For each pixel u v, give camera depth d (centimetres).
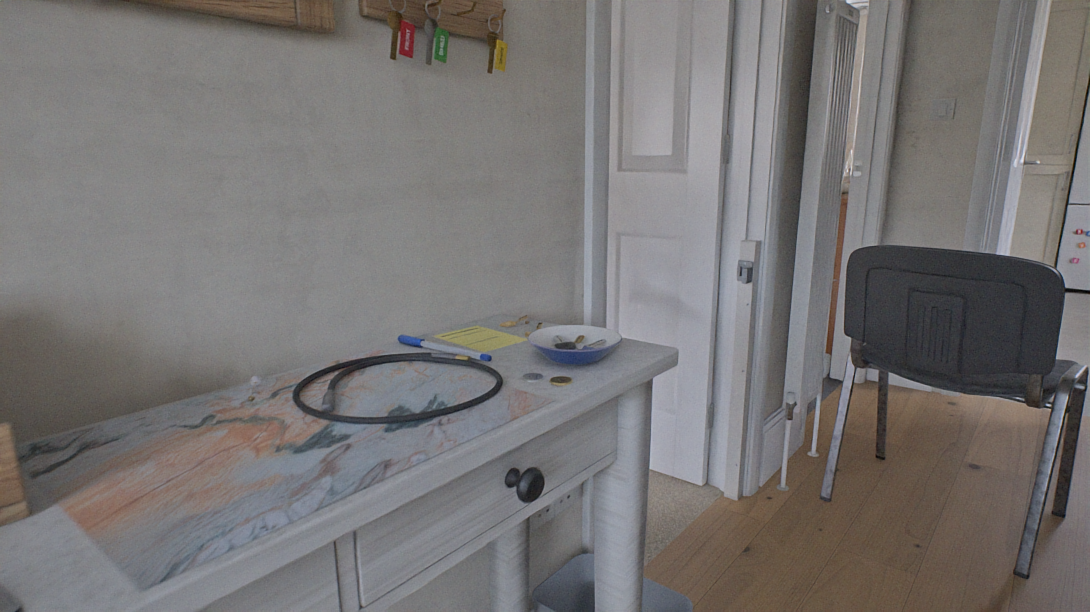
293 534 40.1
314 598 46.6
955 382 168.6
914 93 272.7
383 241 80.6
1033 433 245.5
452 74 85.3
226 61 63.0
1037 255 508.7
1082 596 154.4
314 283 74.0
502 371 70.1
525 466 63.9
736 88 178.0
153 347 61.6
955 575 162.2
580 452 71.4
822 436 243.2
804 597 154.2
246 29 64.0
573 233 111.2
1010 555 170.3
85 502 43.3
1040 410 267.8
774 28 168.8
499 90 92.4
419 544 54.1
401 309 84.4
